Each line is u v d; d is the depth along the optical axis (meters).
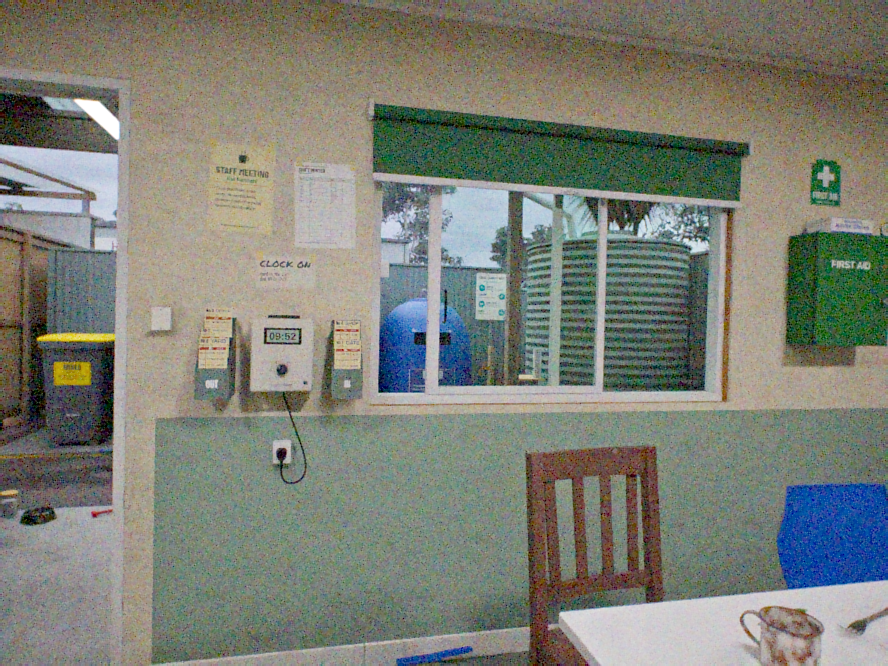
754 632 1.009
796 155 2.441
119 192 1.866
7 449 5.177
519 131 2.151
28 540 3.146
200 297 1.927
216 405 1.945
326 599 2.038
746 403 2.409
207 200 1.926
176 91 1.898
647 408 2.307
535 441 2.203
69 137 3.584
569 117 2.208
